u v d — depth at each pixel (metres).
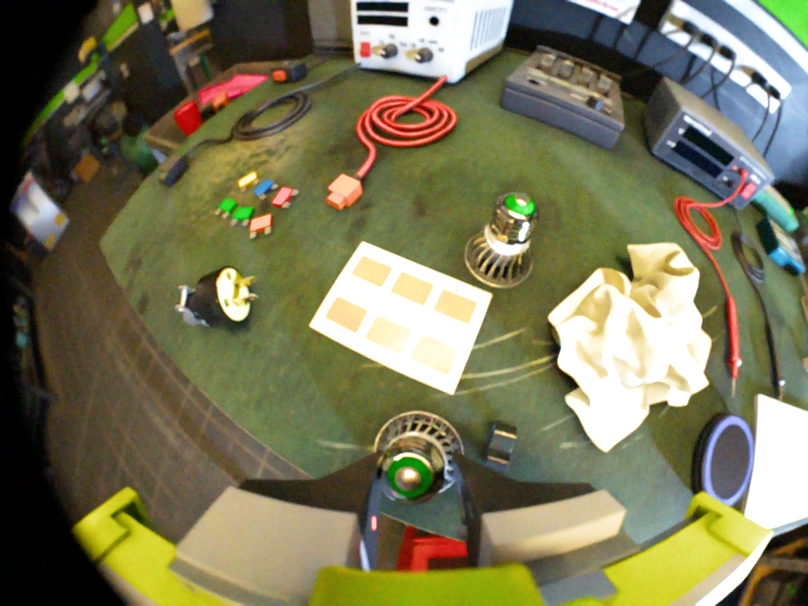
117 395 0.511
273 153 0.218
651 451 0.148
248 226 0.177
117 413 0.472
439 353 0.159
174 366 0.711
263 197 0.188
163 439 0.548
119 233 0.139
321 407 0.133
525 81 0.271
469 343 0.166
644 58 0.378
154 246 0.147
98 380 0.473
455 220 0.209
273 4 0.396
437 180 0.226
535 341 0.175
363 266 0.177
